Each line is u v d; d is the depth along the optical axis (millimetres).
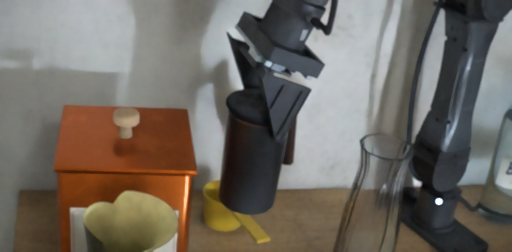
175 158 845
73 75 1044
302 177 1199
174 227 722
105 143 856
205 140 1133
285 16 840
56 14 998
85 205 827
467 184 1277
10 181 1098
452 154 1049
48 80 1039
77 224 836
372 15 1095
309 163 1189
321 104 1146
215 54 1074
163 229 732
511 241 1123
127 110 869
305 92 872
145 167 820
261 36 847
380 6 1091
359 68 1131
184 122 925
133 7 1017
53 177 1110
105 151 840
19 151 1079
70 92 1054
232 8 1047
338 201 1179
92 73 1048
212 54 1073
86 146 845
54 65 1031
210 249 1031
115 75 1057
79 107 929
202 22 1048
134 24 1029
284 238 1074
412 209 1149
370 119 1175
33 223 1031
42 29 1004
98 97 1067
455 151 1049
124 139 870
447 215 1103
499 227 1157
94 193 821
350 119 1168
